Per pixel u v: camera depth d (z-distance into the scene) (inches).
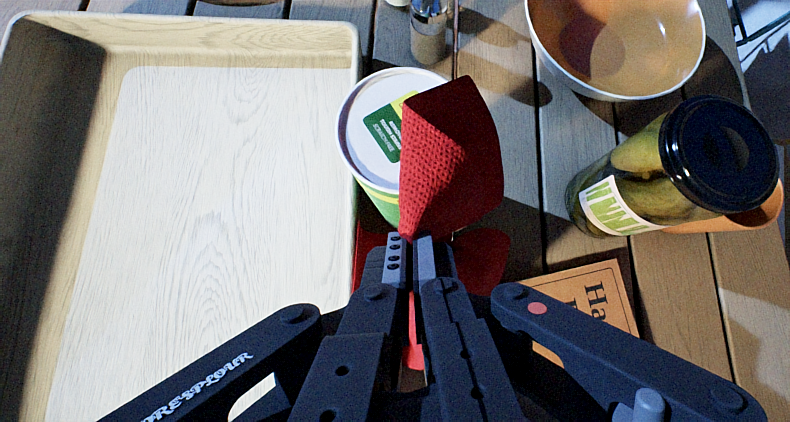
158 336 11.08
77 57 13.05
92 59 13.10
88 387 10.52
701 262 14.67
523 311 3.56
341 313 3.81
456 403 2.35
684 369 2.89
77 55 13.07
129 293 11.28
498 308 3.67
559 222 14.26
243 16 14.73
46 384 10.40
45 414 10.21
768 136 8.56
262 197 12.63
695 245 14.84
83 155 12.18
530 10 14.59
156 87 13.15
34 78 12.07
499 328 3.65
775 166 8.35
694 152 8.19
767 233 15.48
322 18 15.23
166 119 12.89
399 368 3.84
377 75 7.27
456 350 2.79
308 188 12.95
